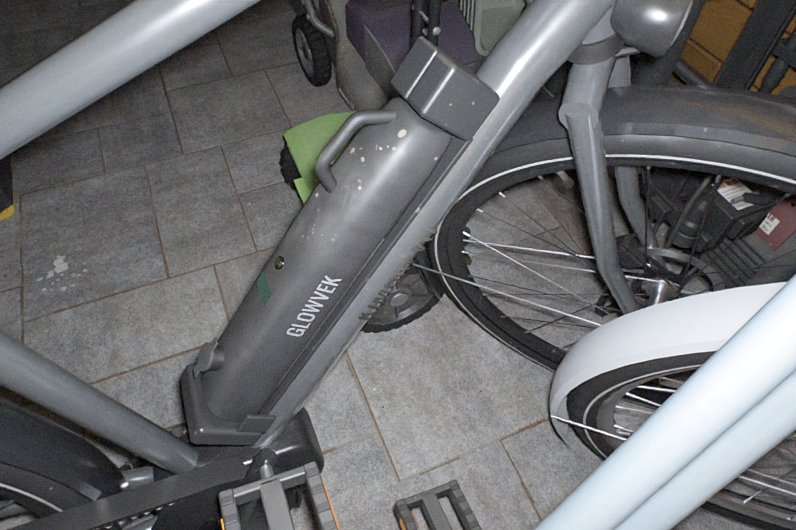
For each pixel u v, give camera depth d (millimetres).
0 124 334
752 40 910
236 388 547
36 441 524
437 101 425
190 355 1121
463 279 883
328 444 1014
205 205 1373
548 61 449
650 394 1009
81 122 1562
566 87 487
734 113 476
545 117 567
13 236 1306
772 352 297
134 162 1465
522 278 1246
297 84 1682
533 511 947
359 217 466
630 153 543
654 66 814
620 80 556
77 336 1145
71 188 1405
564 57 454
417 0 894
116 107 1605
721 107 483
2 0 1966
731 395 312
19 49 1781
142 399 1063
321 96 1647
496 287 1231
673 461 338
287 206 1373
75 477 553
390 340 1146
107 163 1462
